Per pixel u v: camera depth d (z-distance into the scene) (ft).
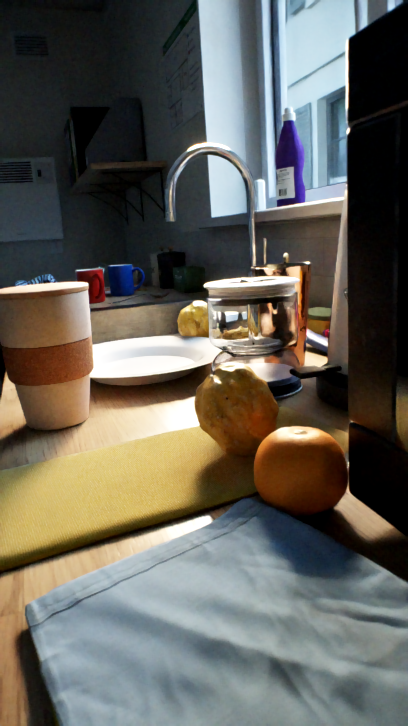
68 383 1.698
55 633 0.795
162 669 0.713
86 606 0.845
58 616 0.830
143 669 0.715
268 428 1.343
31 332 1.610
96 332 4.604
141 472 1.353
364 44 0.861
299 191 4.170
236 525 1.047
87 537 1.075
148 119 7.649
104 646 0.760
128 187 9.450
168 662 0.724
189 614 0.811
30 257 10.308
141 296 5.481
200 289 5.515
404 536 1.022
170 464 1.388
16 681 0.749
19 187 9.754
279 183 4.267
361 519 1.090
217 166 5.544
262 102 5.443
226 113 5.463
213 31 5.268
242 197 5.688
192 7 5.316
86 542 1.062
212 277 5.805
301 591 0.844
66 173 10.200
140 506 1.182
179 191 6.649
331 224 3.410
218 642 0.752
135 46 7.798
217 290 1.855
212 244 5.658
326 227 3.472
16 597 0.925
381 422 0.953
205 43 5.268
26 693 0.728
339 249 1.760
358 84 0.889
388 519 0.974
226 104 5.445
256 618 0.793
